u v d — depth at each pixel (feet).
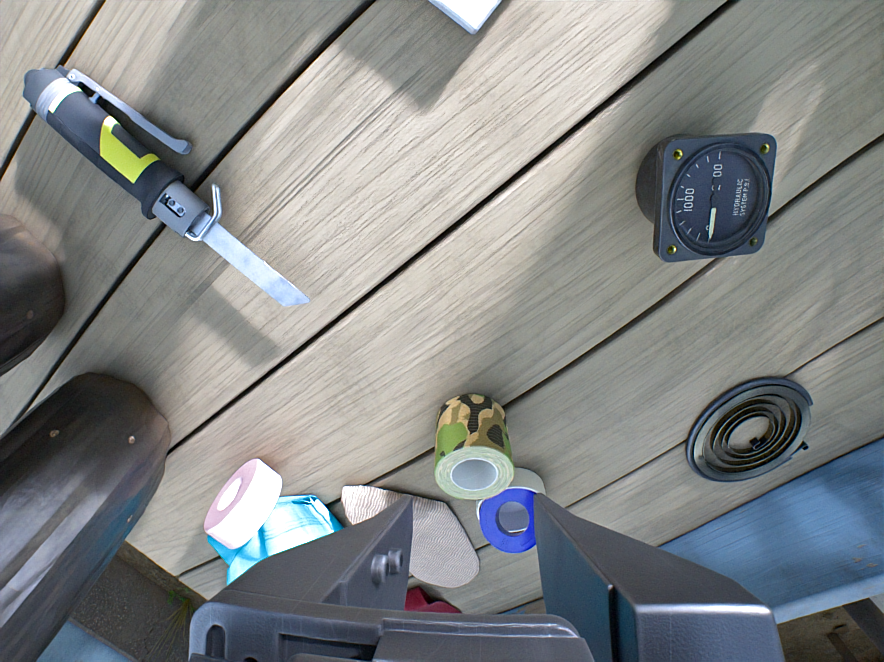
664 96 0.722
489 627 0.174
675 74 0.707
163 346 1.022
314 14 0.738
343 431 1.053
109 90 0.816
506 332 0.915
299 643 0.184
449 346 0.939
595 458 1.014
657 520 1.083
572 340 0.907
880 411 0.898
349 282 0.908
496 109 0.764
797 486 0.971
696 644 0.168
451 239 0.858
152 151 0.854
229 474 1.162
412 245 0.867
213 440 1.119
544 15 0.700
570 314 0.887
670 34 0.683
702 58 0.691
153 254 0.935
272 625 0.183
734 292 0.832
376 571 0.273
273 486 1.016
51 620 0.679
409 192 0.832
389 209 0.847
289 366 1.001
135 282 0.967
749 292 0.828
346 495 1.076
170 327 0.999
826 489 0.924
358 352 0.967
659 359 0.902
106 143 0.770
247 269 0.852
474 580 1.237
